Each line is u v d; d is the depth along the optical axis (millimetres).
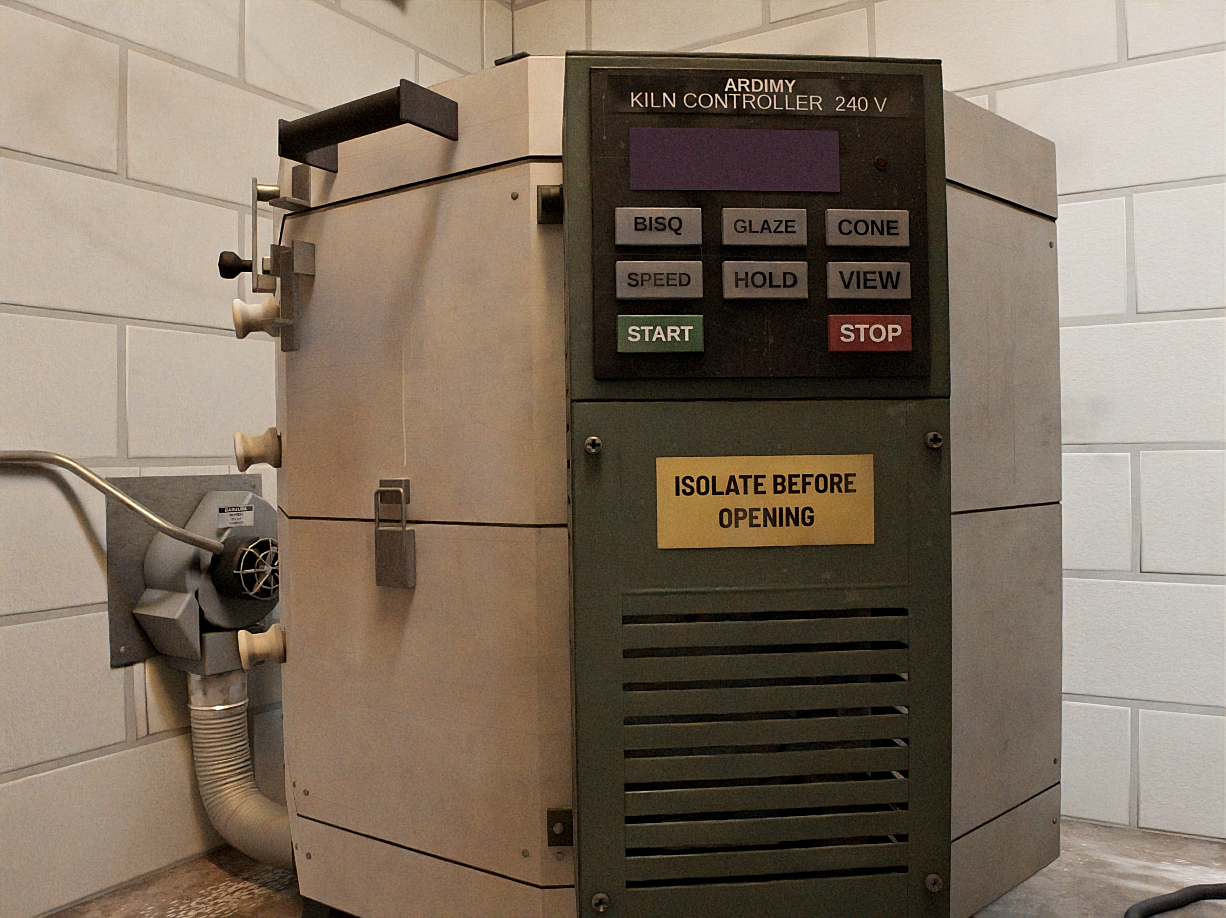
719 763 466
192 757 1377
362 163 660
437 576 628
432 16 1831
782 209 460
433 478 628
